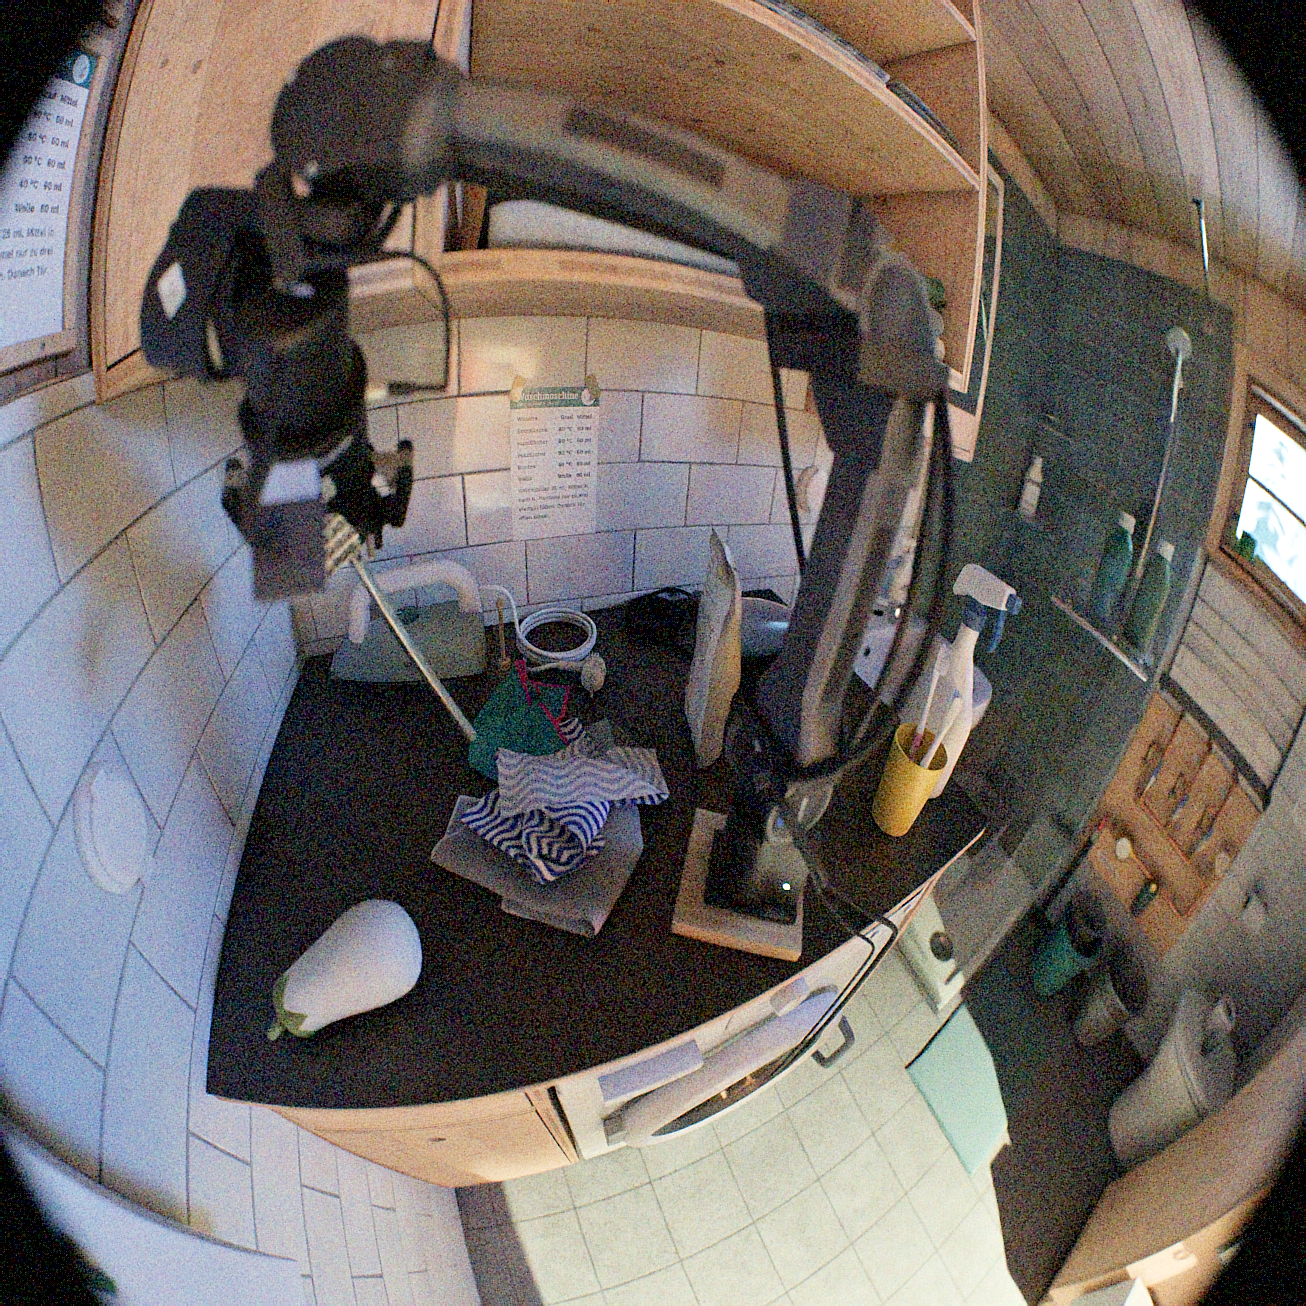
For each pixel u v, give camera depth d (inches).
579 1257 22.89
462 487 25.56
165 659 9.97
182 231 2.70
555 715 23.62
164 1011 5.87
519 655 27.78
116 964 4.41
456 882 15.77
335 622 25.37
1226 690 20.15
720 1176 29.78
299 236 4.23
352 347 6.89
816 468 34.10
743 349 28.06
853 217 5.64
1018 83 15.02
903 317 6.77
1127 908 32.92
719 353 27.65
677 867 17.55
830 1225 24.50
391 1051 10.36
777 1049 19.56
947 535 6.90
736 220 6.05
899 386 7.21
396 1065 10.07
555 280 10.52
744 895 15.26
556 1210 26.23
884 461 8.76
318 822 16.30
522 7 7.04
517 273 9.99
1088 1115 22.41
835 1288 19.09
